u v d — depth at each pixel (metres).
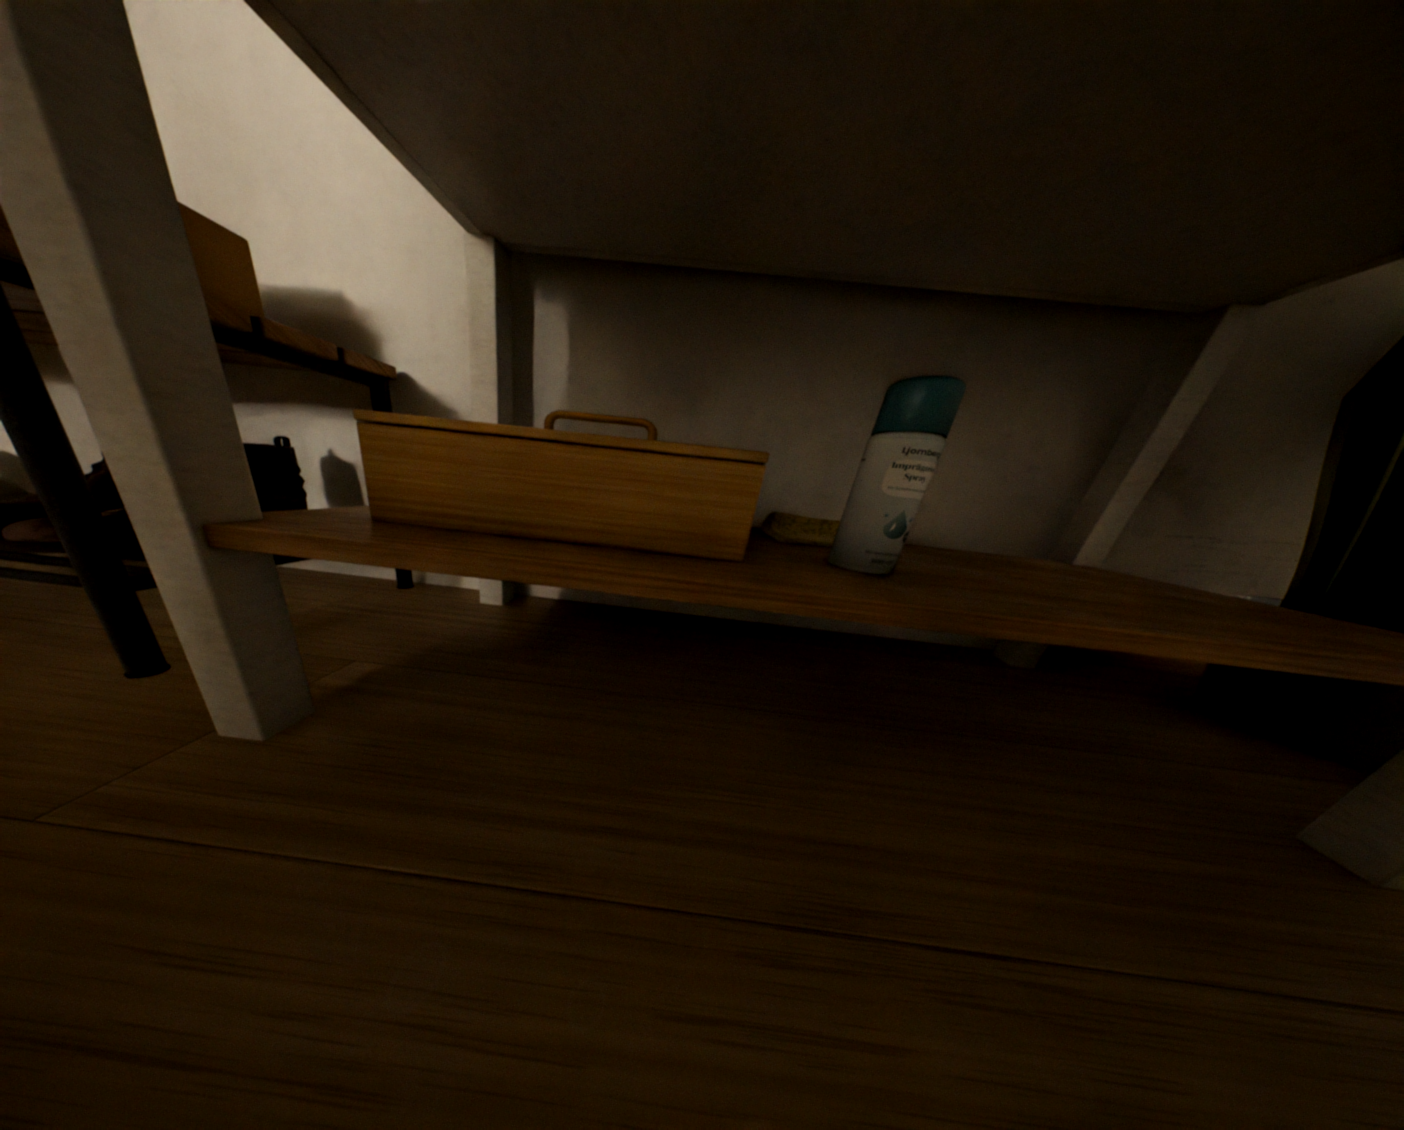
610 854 0.218
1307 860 0.266
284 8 0.212
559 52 0.220
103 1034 0.135
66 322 0.173
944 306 0.450
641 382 0.503
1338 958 0.204
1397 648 0.224
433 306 0.487
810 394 0.495
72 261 0.164
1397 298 0.419
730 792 0.271
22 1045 0.130
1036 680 0.517
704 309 0.468
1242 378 0.456
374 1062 0.135
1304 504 0.504
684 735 0.327
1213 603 0.313
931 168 0.269
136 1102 0.122
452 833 0.220
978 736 0.372
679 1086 0.137
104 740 0.258
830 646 0.558
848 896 0.209
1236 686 0.446
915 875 0.225
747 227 0.349
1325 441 0.475
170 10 0.400
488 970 0.163
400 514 0.273
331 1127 0.121
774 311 0.463
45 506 0.267
